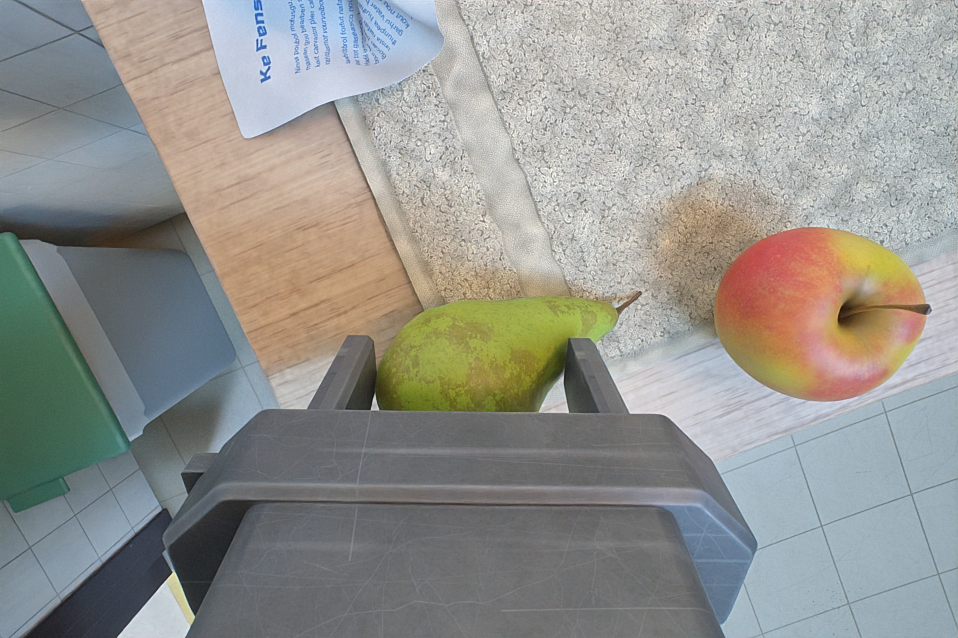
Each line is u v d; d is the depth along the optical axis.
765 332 0.165
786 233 0.175
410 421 0.111
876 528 1.279
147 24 0.194
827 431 1.239
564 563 0.084
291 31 0.190
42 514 0.953
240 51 0.193
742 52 0.197
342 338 0.213
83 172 0.704
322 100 0.182
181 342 0.971
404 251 0.205
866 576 1.297
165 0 0.193
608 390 0.143
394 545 0.087
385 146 0.199
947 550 1.291
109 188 0.803
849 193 0.206
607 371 0.156
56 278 0.736
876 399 0.223
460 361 0.156
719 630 0.077
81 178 0.722
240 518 0.097
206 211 0.205
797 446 1.243
